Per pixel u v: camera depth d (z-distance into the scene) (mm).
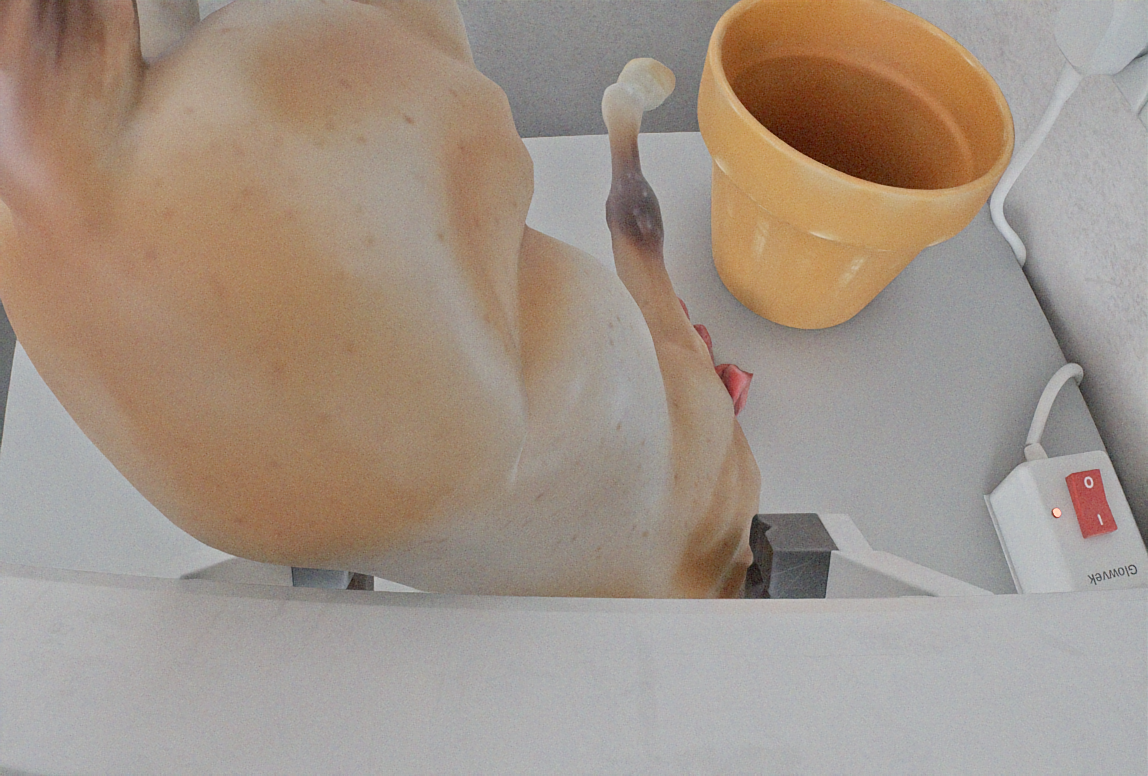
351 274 76
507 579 117
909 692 80
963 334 500
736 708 78
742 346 477
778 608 96
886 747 73
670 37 885
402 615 92
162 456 83
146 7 102
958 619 93
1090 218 484
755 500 156
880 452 454
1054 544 397
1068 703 77
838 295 448
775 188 385
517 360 88
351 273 76
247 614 90
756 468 161
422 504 88
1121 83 390
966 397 478
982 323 506
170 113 71
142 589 93
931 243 396
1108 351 483
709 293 492
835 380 473
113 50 68
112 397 80
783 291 455
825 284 438
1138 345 458
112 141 69
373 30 91
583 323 106
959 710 77
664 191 526
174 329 75
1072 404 485
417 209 79
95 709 72
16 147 65
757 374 469
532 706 78
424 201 80
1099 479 407
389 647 86
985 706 78
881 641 89
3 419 603
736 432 161
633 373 114
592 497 117
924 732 74
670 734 75
